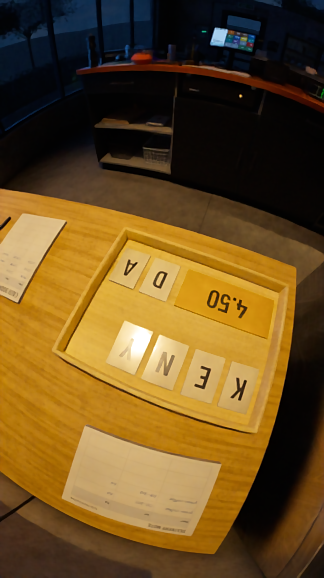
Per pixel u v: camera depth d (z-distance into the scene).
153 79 0.909
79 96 2.055
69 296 0.364
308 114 0.773
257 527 0.170
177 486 0.212
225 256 0.413
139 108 1.528
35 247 0.404
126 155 1.594
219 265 0.376
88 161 1.829
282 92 0.722
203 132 1.148
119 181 1.658
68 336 0.313
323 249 1.399
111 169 1.748
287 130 0.918
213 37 0.744
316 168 1.026
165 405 0.256
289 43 2.007
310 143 0.913
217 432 0.265
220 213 1.504
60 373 0.299
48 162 1.862
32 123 1.658
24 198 0.495
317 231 1.478
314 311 0.369
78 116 2.262
